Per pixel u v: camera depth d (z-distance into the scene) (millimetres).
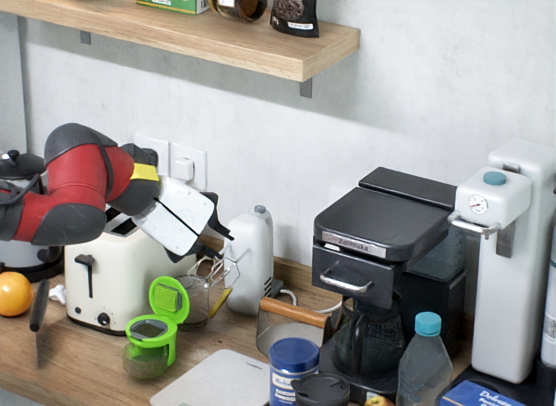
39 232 2106
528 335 2555
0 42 3041
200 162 2980
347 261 2473
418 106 2671
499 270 2522
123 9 2749
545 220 2484
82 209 2127
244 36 2626
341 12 2685
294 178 2881
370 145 2758
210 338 2772
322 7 2703
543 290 2562
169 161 3031
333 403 2351
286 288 2947
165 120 3002
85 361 2695
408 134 2704
